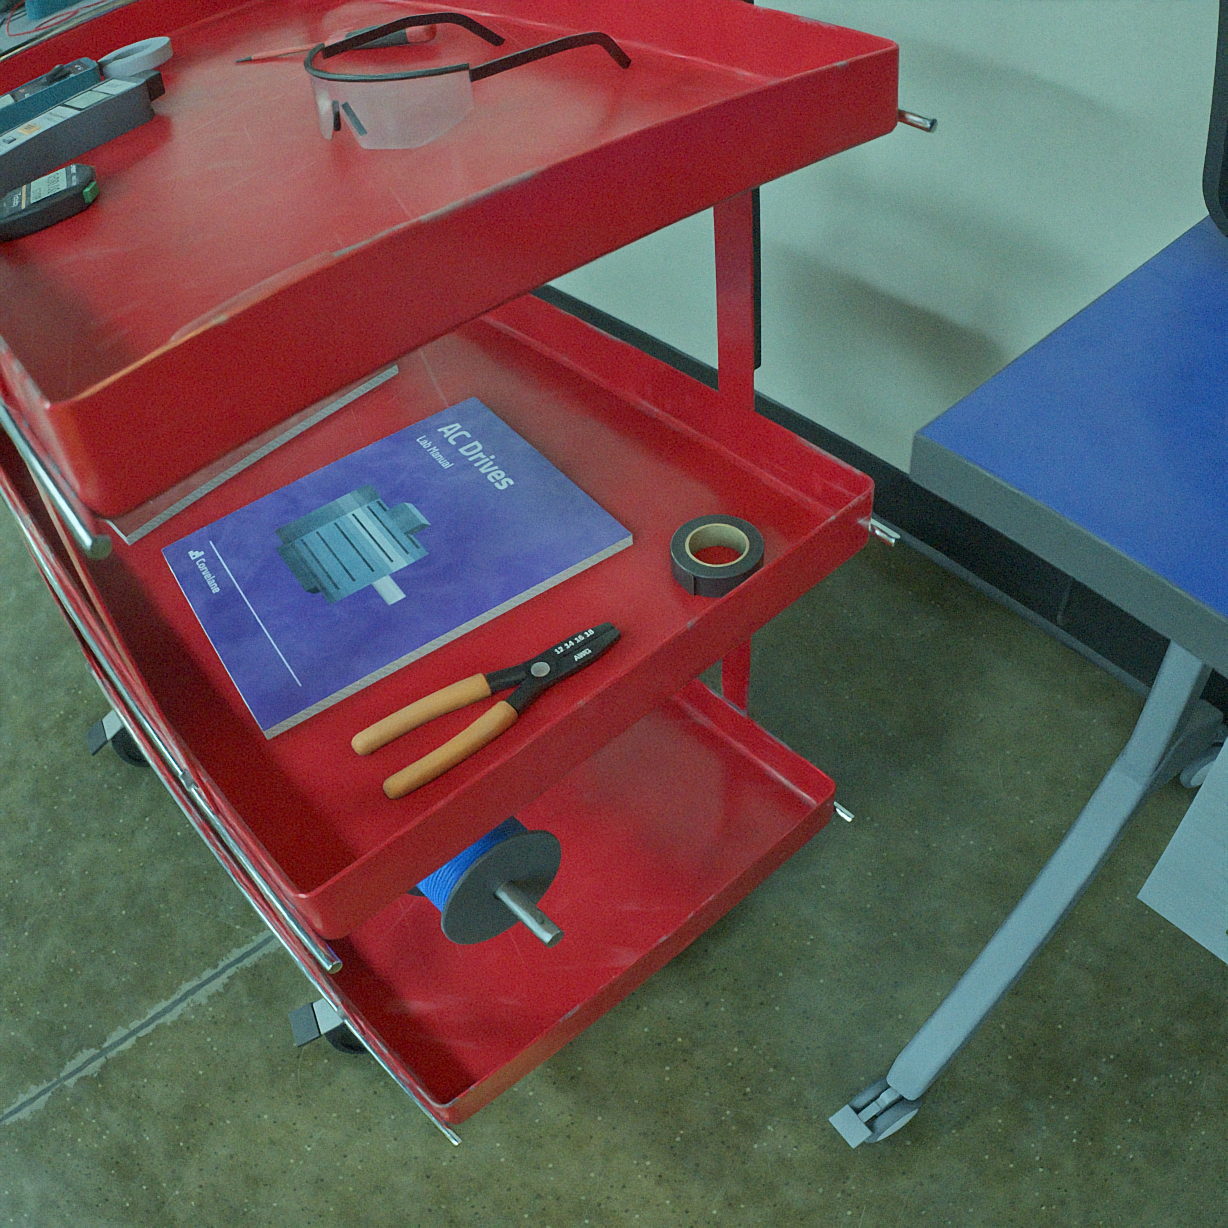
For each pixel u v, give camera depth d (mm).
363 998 927
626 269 1621
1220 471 414
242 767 675
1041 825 1148
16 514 864
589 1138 954
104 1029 1043
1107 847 811
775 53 584
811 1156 921
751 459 831
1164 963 1008
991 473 421
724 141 469
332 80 550
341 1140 960
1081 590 1265
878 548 1463
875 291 1274
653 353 1683
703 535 771
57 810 1253
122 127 666
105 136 660
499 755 670
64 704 1375
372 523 811
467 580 762
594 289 1712
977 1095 943
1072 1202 843
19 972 1091
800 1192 896
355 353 401
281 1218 897
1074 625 1304
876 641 1353
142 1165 931
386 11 807
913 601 1393
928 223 1150
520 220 419
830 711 1285
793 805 1038
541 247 434
